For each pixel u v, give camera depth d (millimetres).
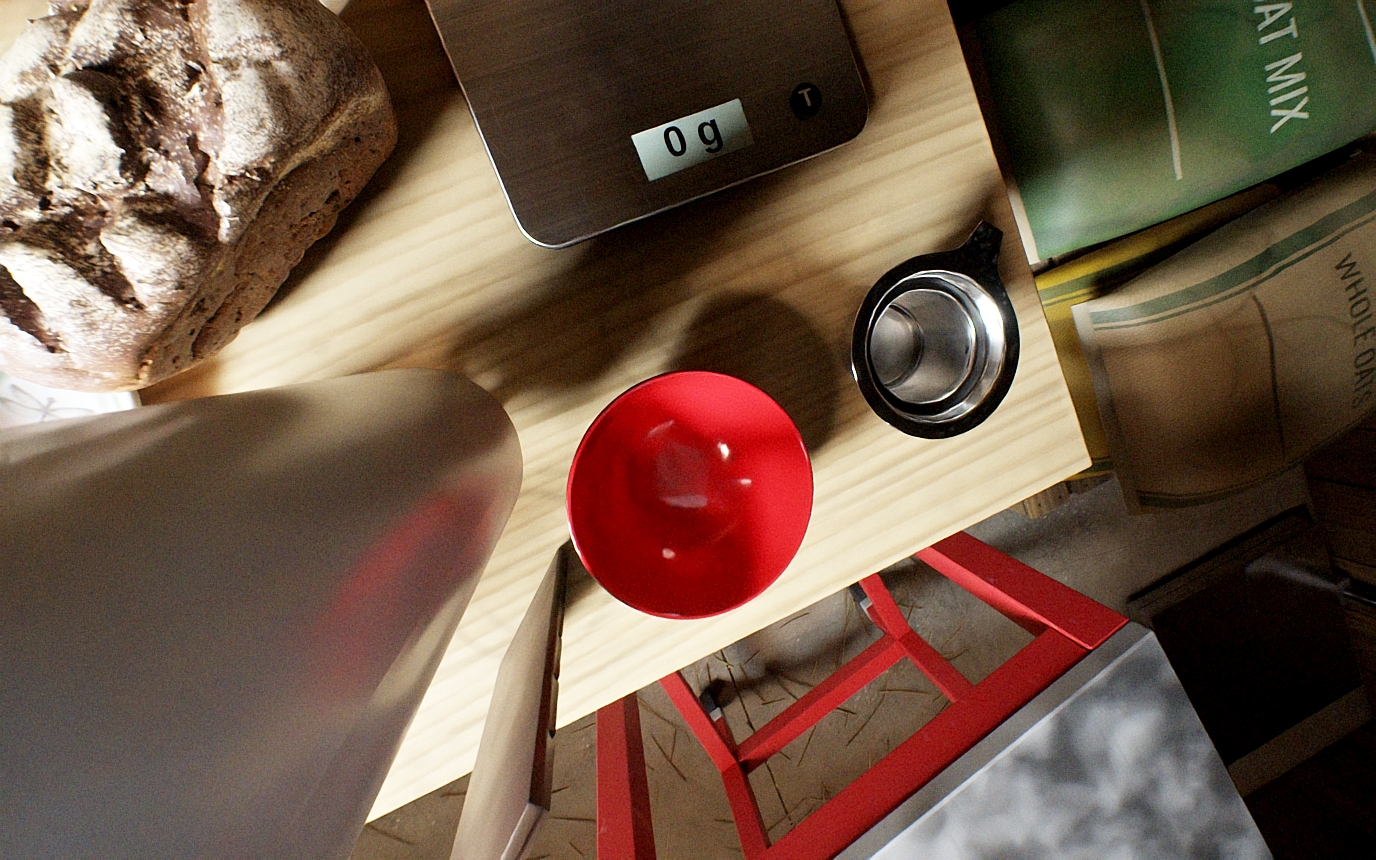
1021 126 866
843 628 1191
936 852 330
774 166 281
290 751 54
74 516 51
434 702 283
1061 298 988
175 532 56
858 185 308
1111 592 1299
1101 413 915
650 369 293
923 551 557
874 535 319
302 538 70
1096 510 1282
